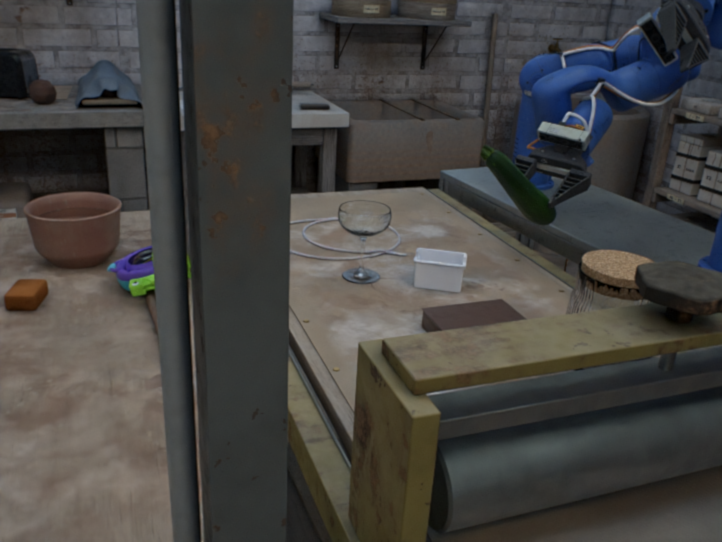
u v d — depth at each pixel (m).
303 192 3.510
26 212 1.244
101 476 0.778
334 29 3.446
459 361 0.567
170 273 0.394
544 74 1.557
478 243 1.413
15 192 2.857
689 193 3.098
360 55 3.544
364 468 0.635
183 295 0.404
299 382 0.926
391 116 3.674
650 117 3.733
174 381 0.423
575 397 0.630
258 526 0.468
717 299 0.611
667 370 0.680
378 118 3.654
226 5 0.334
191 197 0.396
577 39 3.940
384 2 3.202
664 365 0.679
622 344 0.609
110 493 0.754
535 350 0.591
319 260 1.286
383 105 3.635
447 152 3.310
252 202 0.378
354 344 1.003
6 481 0.762
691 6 1.125
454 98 3.816
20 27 2.983
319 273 1.231
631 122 3.432
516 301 1.167
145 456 0.814
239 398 0.424
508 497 0.614
